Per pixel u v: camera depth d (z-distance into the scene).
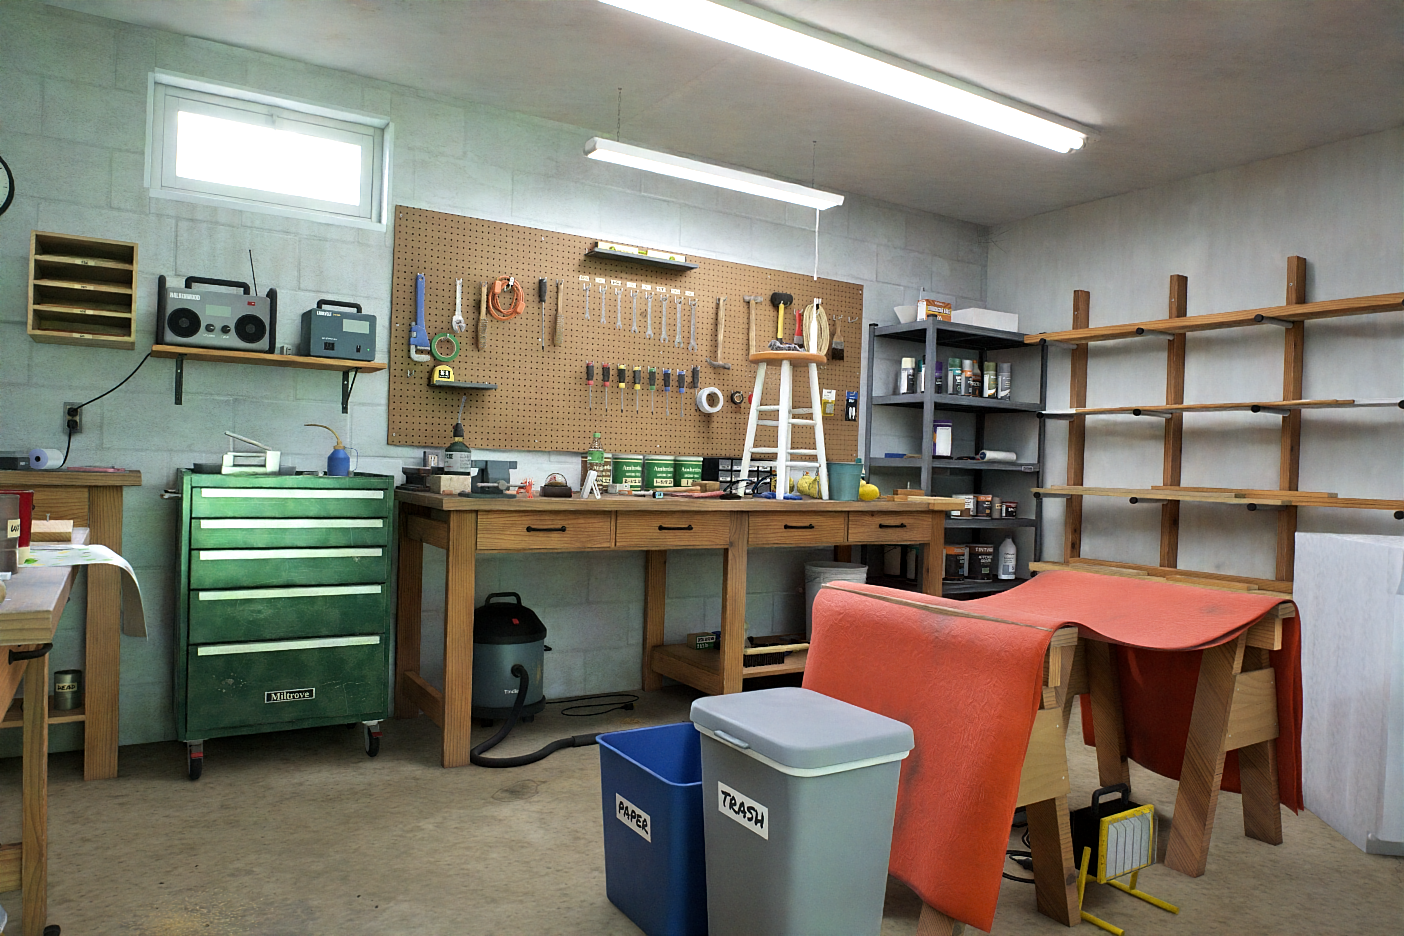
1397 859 2.514
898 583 4.645
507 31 3.092
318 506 3.000
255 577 2.905
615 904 2.133
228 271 3.270
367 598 3.090
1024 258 5.134
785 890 1.601
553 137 3.911
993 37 3.013
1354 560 2.685
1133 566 4.333
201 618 2.827
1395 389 3.594
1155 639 2.236
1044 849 2.111
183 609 2.819
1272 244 4.004
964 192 4.716
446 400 3.681
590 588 4.063
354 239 3.498
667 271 4.200
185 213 3.193
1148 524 4.476
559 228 3.937
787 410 3.793
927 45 3.091
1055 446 4.938
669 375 4.162
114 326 3.088
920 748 2.095
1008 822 1.862
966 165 4.297
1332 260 3.797
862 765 1.618
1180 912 2.182
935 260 5.127
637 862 2.030
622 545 3.365
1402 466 3.568
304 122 3.482
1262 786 2.592
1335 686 2.769
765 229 4.508
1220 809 2.880
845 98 3.567
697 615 4.362
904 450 5.041
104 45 3.047
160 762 2.985
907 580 4.686
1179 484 4.336
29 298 2.722
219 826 2.499
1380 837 2.484
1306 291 3.882
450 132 3.678
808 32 2.983
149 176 3.130
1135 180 4.411
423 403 3.633
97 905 2.033
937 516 4.223
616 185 4.075
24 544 1.365
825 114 3.738
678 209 4.247
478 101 3.718
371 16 3.008
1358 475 3.700
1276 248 3.990
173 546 3.204
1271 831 2.597
